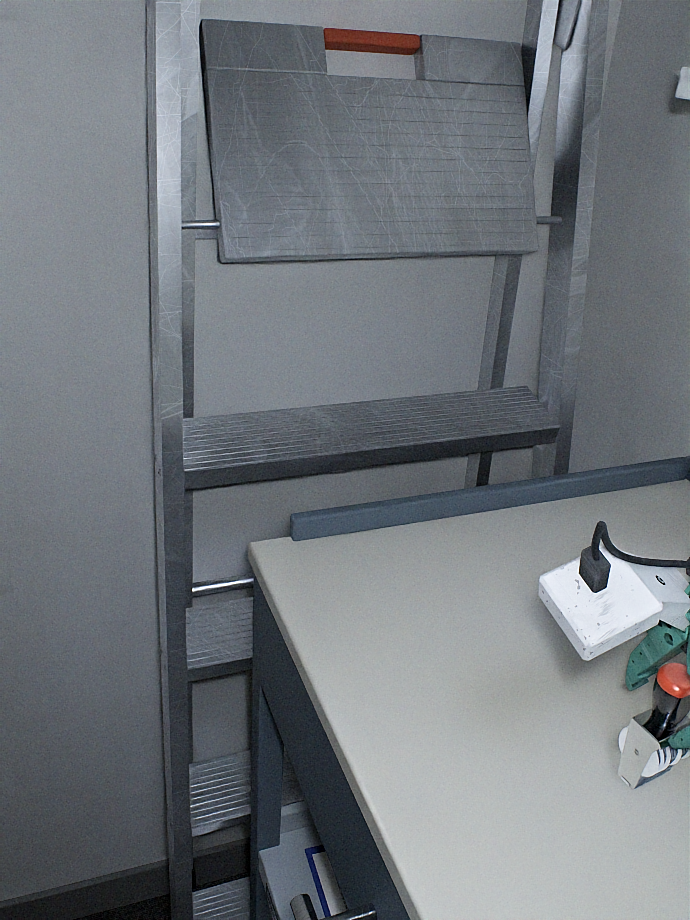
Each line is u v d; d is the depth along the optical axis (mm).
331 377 927
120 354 824
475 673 509
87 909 1222
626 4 822
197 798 928
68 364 810
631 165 849
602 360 935
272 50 699
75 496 884
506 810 419
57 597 940
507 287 897
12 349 782
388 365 947
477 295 943
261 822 754
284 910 722
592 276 933
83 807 1125
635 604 307
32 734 1027
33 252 745
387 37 736
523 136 789
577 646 312
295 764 568
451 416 866
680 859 397
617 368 911
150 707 1077
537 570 613
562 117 793
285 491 982
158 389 721
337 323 896
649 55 802
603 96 875
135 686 1049
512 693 496
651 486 743
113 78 698
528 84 796
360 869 451
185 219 736
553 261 847
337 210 726
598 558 301
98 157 726
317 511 627
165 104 627
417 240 755
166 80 621
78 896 1199
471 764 444
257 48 694
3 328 769
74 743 1060
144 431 876
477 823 410
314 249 720
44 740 1039
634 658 415
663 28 779
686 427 820
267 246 704
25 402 813
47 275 760
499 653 527
